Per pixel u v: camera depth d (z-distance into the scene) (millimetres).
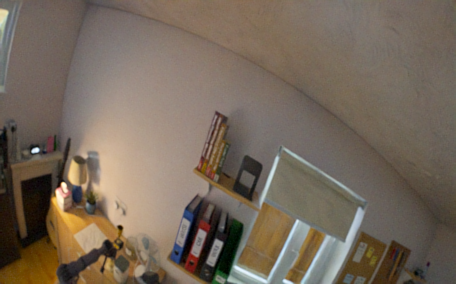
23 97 722
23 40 553
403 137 523
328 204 1096
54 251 1050
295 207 1125
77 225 942
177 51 1112
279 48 697
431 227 869
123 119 1189
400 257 938
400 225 956
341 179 1025
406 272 921
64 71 1208
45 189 1101
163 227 1193
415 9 137
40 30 723
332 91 734
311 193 1109
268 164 1081
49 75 1012
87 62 1224
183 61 1111
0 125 455
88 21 1210
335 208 1091
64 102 1295
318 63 607
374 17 248
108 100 1202
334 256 1178
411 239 932
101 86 1207
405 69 268
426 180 579
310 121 1035
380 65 347
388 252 961
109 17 1173
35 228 926
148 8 934
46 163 1099
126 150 1198
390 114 492
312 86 842
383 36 266
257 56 920
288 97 1045
